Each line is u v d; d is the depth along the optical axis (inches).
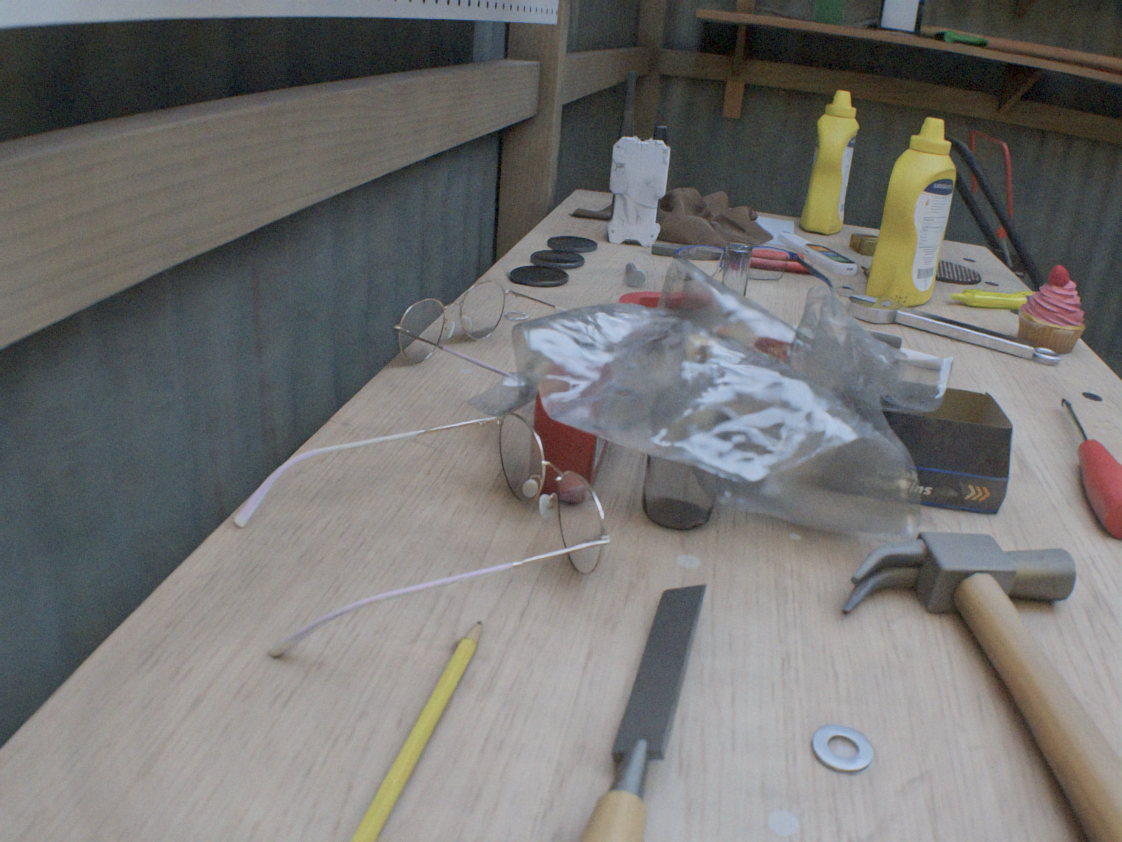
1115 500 18.58
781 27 76.06
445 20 34.52
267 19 21.39
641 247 39.55
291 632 14.19
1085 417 25.41
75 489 17.31
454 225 41.10
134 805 10.62
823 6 76.81
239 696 12.72
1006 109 86.40
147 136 14.70
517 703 13.16
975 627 14.71
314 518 17.38
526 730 12.65
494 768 11.93
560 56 43.15
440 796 11.40
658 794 11.70
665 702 12.59
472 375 24.61
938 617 15.77
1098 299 95.33
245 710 12.47
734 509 18.95
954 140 66.63
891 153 94.71
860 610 15.86
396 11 19.89
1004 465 18.97
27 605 16.07
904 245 33.15
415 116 27.67
